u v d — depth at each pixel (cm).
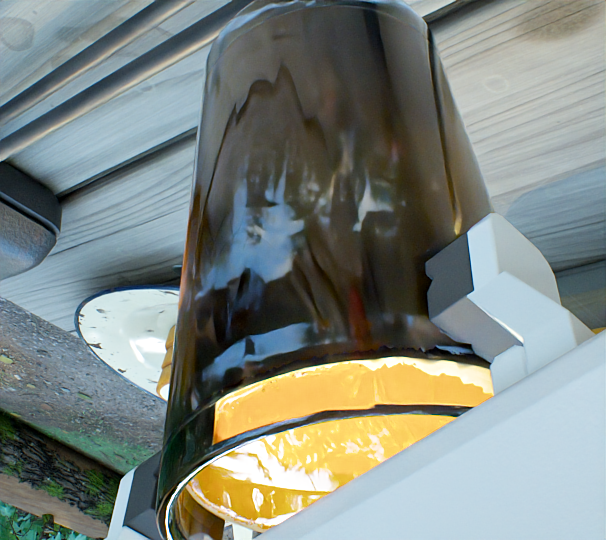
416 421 17.6
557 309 13.2
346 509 13.0
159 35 37.5
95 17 37.6
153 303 58.1
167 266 56.6
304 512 13.8
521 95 34.8
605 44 31.5
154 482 19.9
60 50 40.2
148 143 44.9
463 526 11.2
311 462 18.6
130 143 45.3
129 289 55.5
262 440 17.8
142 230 53.2
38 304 68.5
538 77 33.8
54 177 50.5
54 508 455.0
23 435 440.7
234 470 18.7
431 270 16.4
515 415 11.5
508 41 32.6
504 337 15.8
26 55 41.2
